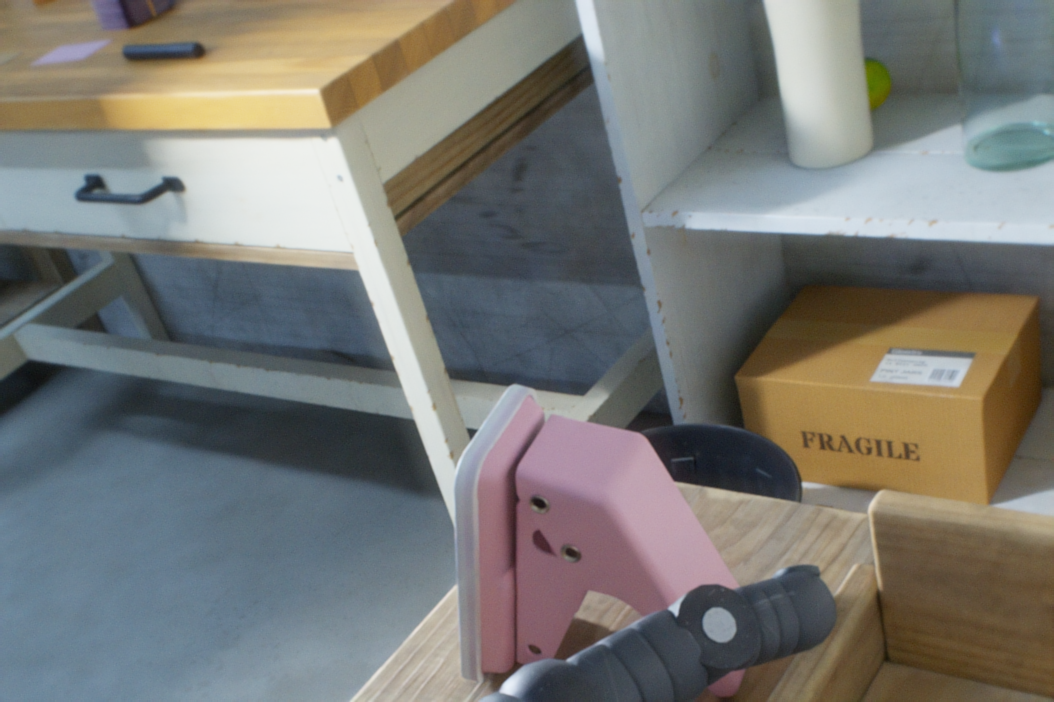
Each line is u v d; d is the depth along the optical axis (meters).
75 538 2.256
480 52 1.425
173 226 1.519
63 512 2.337
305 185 1.351
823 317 1.639
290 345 2.538
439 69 1.377
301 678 1.811
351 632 1.863
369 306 2.334
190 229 1.504
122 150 1.480
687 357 1.601
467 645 0.441
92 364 2.364
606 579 0.409
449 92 1.396
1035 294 1.622
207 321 2.640
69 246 1.665
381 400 1.961
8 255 2.898
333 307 2.391
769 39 1.600
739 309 1.687
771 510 0.496
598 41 1.348
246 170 1.386
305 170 1.336
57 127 1.462
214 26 1.502
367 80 1.255
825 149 1.410
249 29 1.450
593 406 1.738
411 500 2.088
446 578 1.906
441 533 1.997
